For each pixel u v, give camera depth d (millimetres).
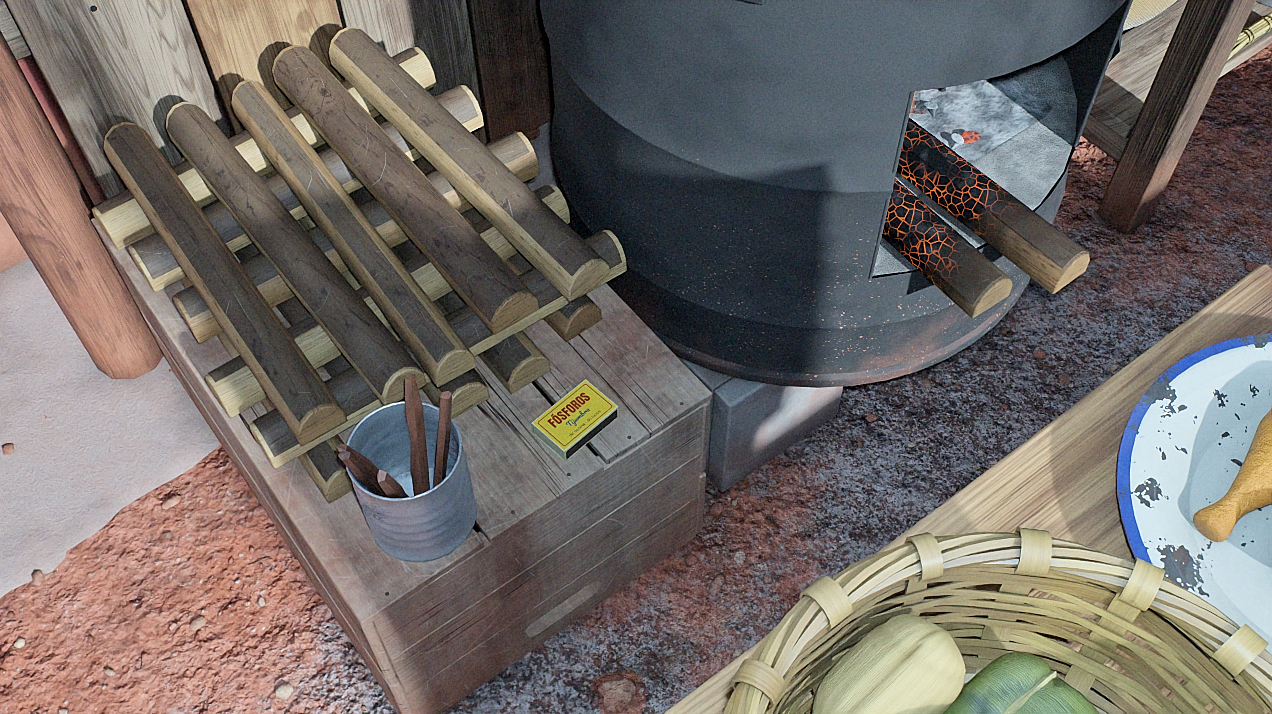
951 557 515
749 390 1349
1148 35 1735
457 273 1188
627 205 1247
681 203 1183
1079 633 598
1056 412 1557
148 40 1321
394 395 1121
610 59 1113
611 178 1241
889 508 1478
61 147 1341
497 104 1722
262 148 1315
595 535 1277
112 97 1339
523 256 1282
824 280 1209
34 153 1285
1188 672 522
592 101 1169
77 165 1667
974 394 1575
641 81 1097
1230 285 1675
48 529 1467
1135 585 505
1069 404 1563
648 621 1395
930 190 1250
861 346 1300
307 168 1255
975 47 987
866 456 1520
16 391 1584
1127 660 545
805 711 553
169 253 1248
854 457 1520
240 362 1159
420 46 1567
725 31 996
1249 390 664
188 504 1486
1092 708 524
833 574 1427
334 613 1364
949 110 1340
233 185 1245
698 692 582
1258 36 1722
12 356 1616
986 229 1211
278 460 1130
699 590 1416
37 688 1355
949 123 1331
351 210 1224
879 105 1024
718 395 1348
